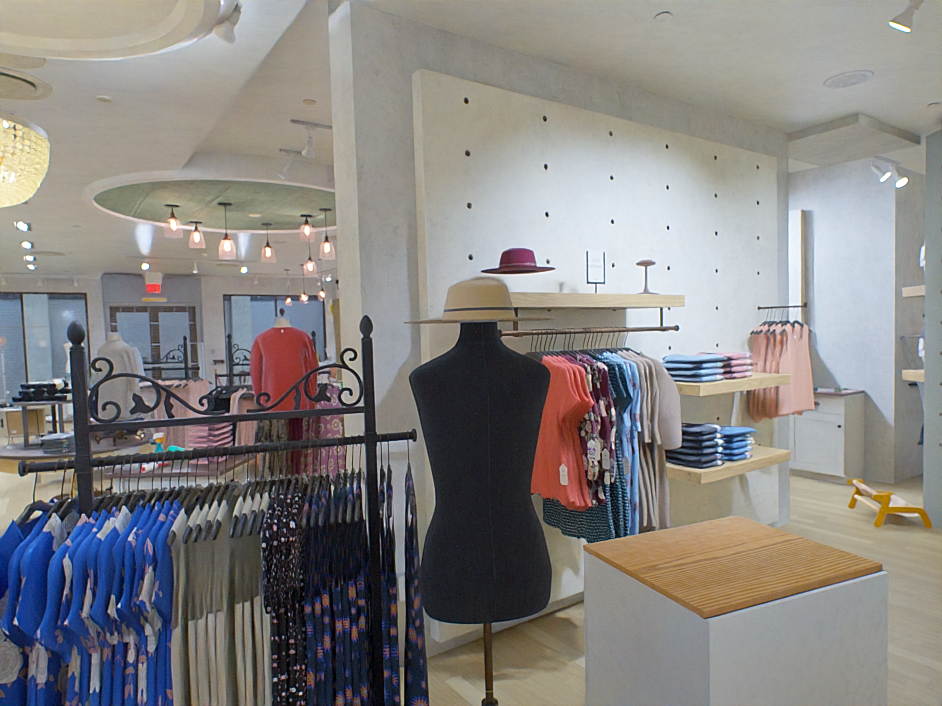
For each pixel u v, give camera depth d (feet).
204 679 4.969
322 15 10.178
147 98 12.183
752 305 14.405
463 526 4.897
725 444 12.279
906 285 19.776
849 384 20.522
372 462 5.997
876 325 19.761
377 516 6.033
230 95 12.155
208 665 5.062
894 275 19.269
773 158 14.756
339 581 5.433
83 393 5.156
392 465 9.454
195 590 5.026
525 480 5.050
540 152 10.636
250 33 9.715
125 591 4.634
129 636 4.808
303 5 8.942
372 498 6.010
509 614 4.887
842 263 20.505
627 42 10.395
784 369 13.554
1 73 11.225
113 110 12.759
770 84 12.397
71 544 4.689
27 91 11.489
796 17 9.713
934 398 15.358
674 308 12.790
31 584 4.535
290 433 17.065
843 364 20.645
